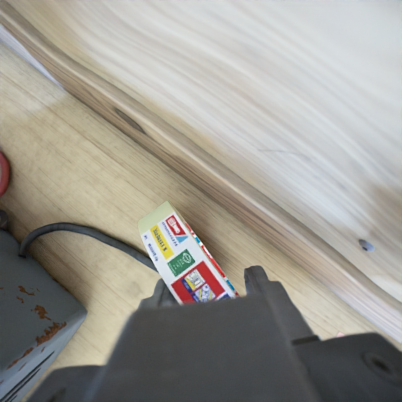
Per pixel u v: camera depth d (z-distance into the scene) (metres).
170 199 0.237
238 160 0.115
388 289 0.123
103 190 0.238
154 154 0.227
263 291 0.107
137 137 0.207
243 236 0.235
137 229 0.235
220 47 0.054
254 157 0.099
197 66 0.069
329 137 0.058
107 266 0.231
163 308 0.050
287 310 0.091
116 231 0.234
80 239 0.233
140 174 0.239
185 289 0.119
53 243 0.233
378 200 0.064
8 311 0.144
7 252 0.192
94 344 0.224
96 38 0.092
